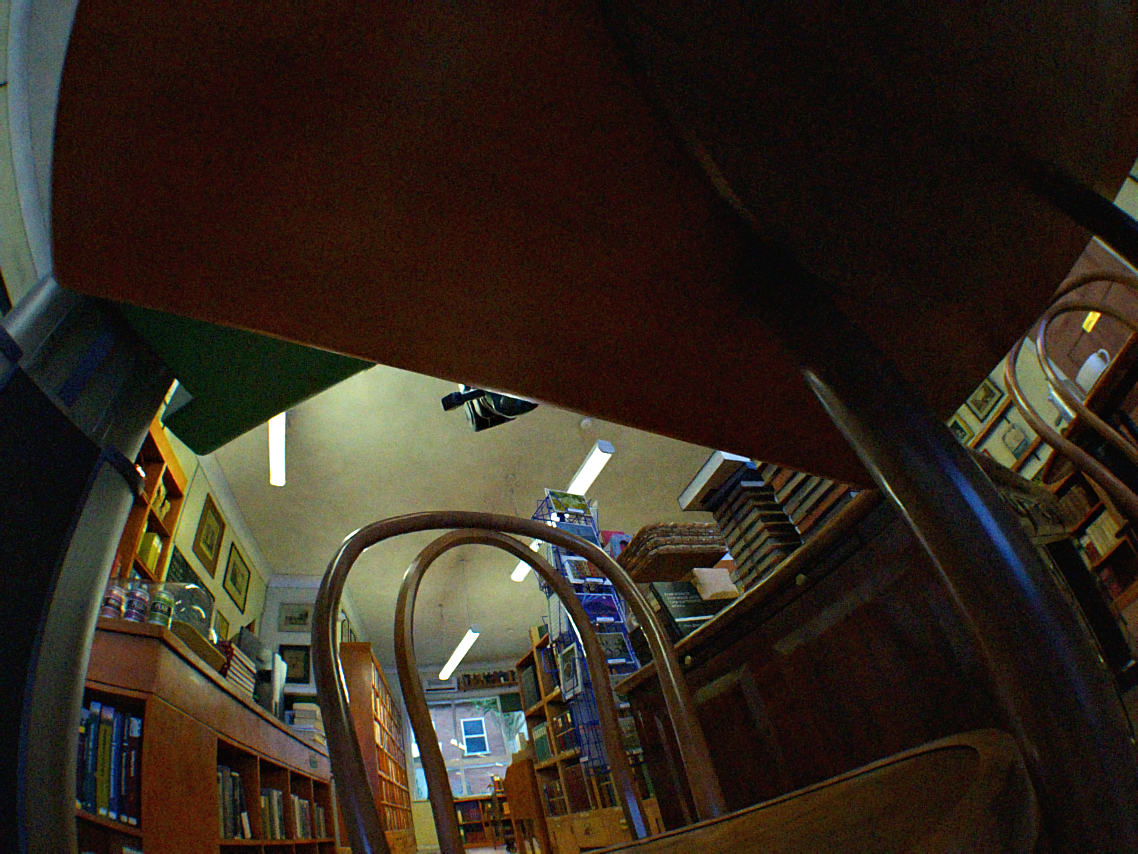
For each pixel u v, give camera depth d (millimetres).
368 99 143
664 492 5574
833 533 618
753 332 272
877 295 230
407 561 5471
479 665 8527
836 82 142
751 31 126
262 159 145
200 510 3473
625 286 232
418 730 366
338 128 147
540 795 2309
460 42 136
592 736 1443
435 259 200
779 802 322
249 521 4363
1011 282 287
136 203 133
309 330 207
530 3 130
